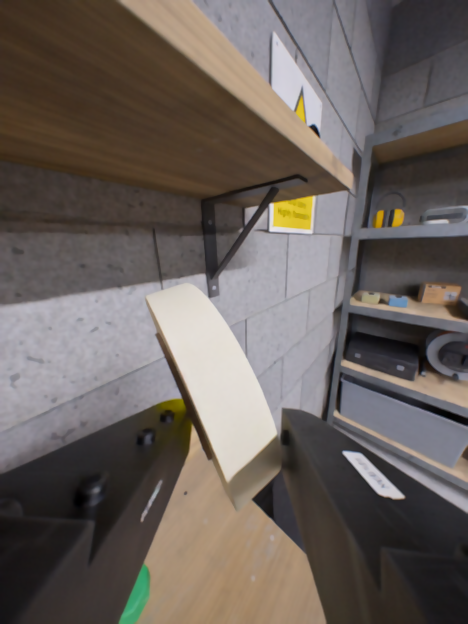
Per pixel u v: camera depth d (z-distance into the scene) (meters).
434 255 1.197
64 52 0.084
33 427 0.235
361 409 1.282
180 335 0.079
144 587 0.246
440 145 1.012
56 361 0.240
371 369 1.219
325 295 1.047
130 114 0.124
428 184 1.143
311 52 0.550
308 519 0.057
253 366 0.601
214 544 0.296
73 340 0.250
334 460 0.061
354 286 1.521
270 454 0.080
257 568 0.273
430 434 1.067
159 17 0.077
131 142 0.157
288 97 0.489
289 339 0.778
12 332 0.209
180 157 0.186
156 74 0.096
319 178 0.257
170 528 0.314
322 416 1.527
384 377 1.144
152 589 0.258
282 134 0.152
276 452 0.082
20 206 0.198
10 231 0.196
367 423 1.283
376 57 1.012
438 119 0.776
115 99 0.111
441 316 0.930
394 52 1.108
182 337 0.079
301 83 0.522
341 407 1.373
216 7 0.319
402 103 1.134
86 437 0.062
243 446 0.073
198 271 0.381
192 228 0.363
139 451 0.057
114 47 0.083
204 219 0.365
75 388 0.260
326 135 0.715
